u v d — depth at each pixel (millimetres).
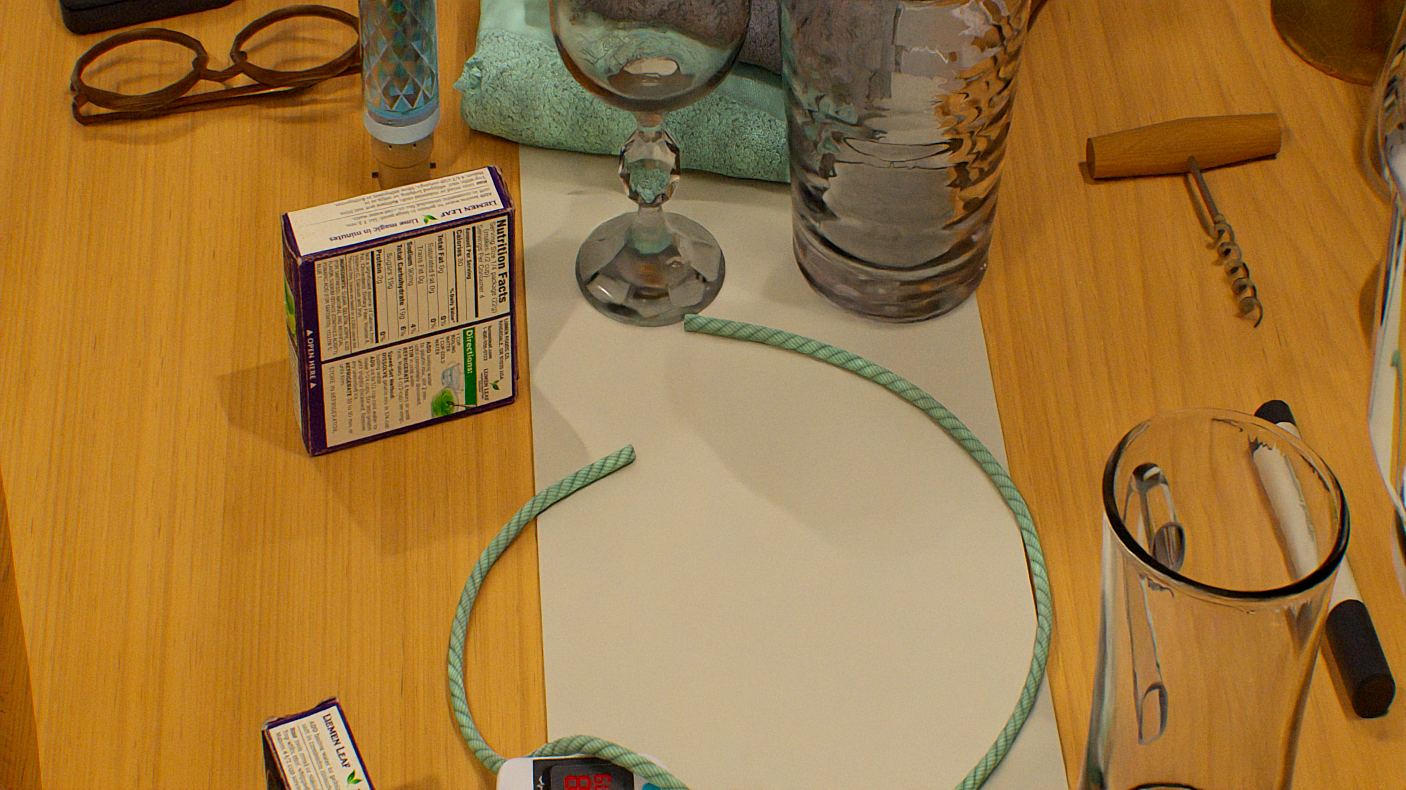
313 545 1271
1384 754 1203
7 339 1350
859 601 1250
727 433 1312
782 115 1407
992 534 1275
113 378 1334
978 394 1329
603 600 1249
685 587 1254
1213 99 1468
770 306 1364
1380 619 1250
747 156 1407
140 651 1231
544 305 1363
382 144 1397
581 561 1263
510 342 1311
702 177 1421
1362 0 1491
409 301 1285
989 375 1337
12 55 1481
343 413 1298
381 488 1293
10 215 1404
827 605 1248
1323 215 1414
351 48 1457
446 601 1252
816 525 1277
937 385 1332
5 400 1325
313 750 1091
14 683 1223
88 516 1280
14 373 1336
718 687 1219
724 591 1253
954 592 1253
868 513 1282
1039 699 1216
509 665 1229
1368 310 1372
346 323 1279
